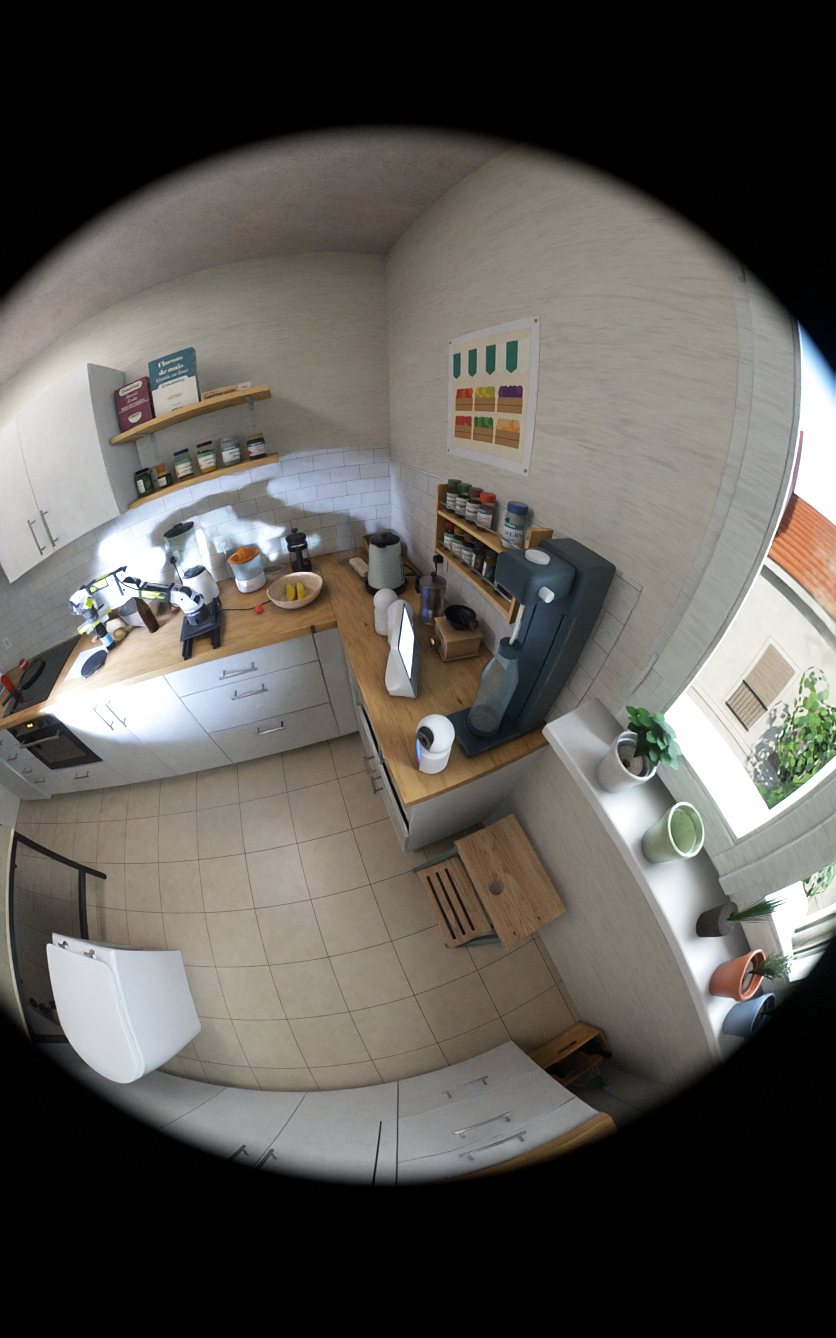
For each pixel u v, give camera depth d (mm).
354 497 1366
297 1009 632
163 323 451
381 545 1176
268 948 854
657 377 188
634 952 350
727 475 168
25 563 570
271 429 1015
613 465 355
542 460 507
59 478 497
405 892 1096
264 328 671
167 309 407
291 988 714
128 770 1223
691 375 134
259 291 524
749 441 100
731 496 175
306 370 877
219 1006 556
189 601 964
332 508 1367
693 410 168
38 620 941
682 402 177
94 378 362
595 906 548
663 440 243
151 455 851
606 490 392
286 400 947
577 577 403
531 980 690
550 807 770
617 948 417
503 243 188
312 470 1205
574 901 648
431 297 502
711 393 123
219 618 1070
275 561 1444
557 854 744
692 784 287
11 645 868
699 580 273
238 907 986
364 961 846
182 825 1262
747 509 145
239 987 668
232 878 1094
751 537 153
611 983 383
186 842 1194
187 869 1082
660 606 360
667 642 329
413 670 822
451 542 917
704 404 145
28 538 529
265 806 1406
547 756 760
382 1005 678
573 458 430
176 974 582
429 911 1022
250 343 701
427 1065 409
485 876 761
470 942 747
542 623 534
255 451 935
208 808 1362
